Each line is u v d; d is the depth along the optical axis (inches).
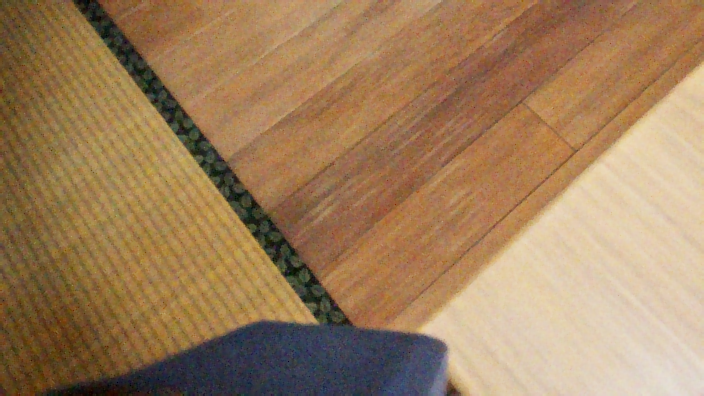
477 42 42.69
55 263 36.41
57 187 38.68
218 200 37.80
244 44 43.40
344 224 36.91
